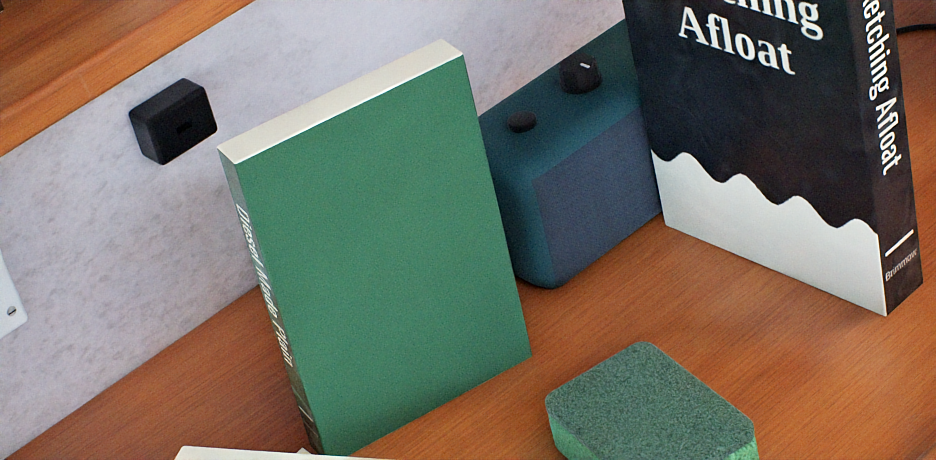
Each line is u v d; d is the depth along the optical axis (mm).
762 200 1112
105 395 1172
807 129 1052
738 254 1154
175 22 873
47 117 846
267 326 1193
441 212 1050
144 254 1170
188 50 1145
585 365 1108
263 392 1146
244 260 1220
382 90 1003
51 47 867
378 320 1058
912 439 1011
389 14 1233
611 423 1018
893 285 1082
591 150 1135
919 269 1095
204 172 1180
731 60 1067
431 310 1073
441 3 1258
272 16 1176
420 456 1077
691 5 1067
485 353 1104
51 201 1116
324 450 1075
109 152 1132
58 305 1141
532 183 1116
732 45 1060
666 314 1128
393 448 1086
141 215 1160
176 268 1189
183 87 1134
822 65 1017
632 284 1155
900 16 1318
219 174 1188
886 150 1039
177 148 1131
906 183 1061
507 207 1134
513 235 1145
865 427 1025
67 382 1162
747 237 1139
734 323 1110
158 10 873
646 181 1172
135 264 1168
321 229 1017
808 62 1024
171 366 1181
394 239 1042
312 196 1006
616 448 1003
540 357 1121
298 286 1024
